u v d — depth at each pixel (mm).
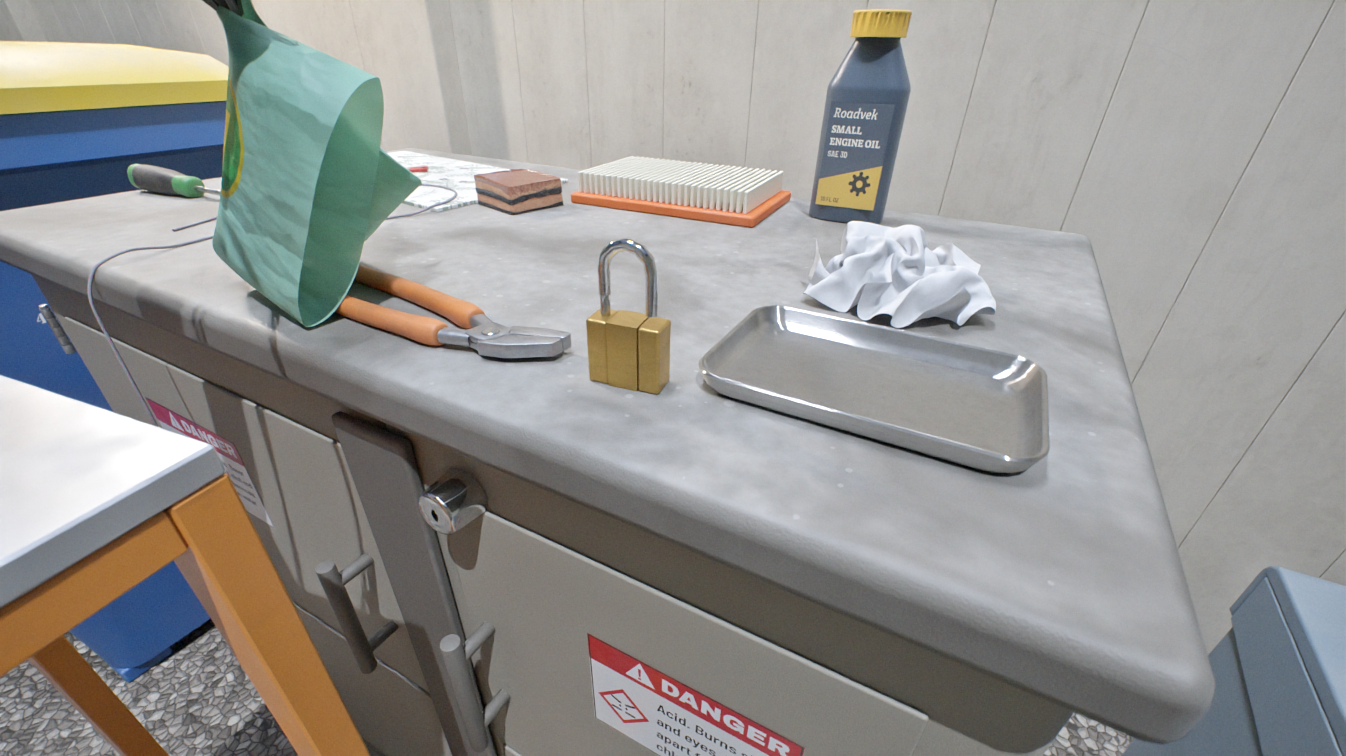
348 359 359
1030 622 204
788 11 791
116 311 582
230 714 1066
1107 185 711
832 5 763
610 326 314
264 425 521
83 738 1026
